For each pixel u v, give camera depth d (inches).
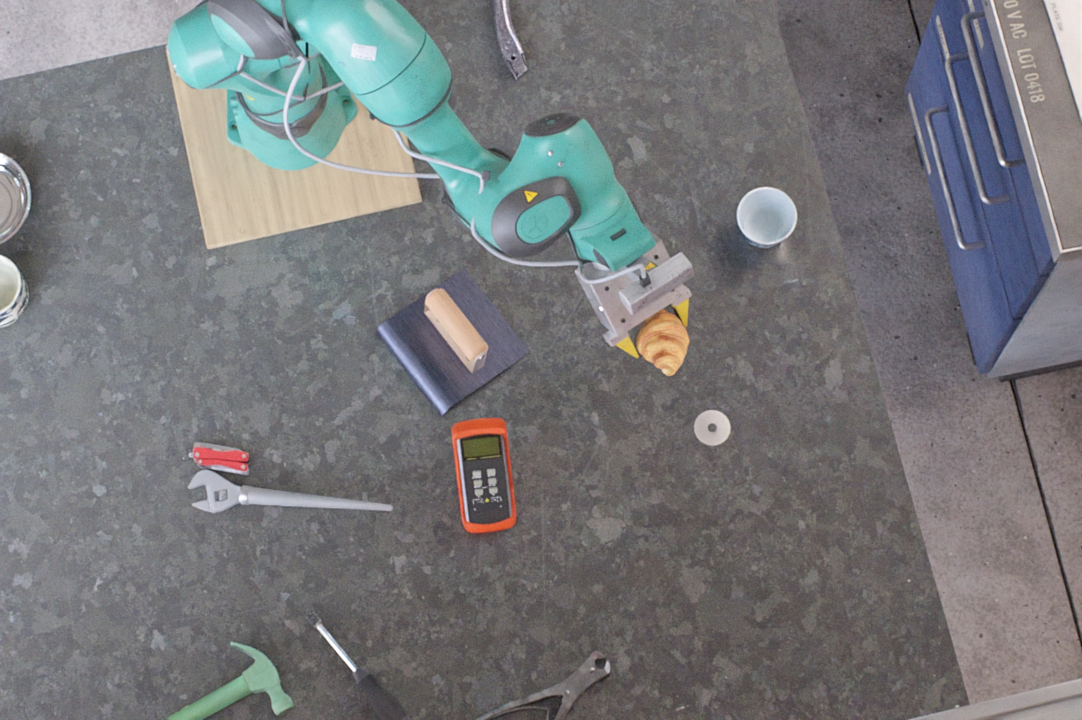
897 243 173.52
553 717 128.54
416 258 135.51
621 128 137.55
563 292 134.93
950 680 128.98
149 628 129.92
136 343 134.23
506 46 138.08
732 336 134.20
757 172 136.80
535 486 131.94
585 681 128.29
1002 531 167.80
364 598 130.31
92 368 133.86
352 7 108.57
